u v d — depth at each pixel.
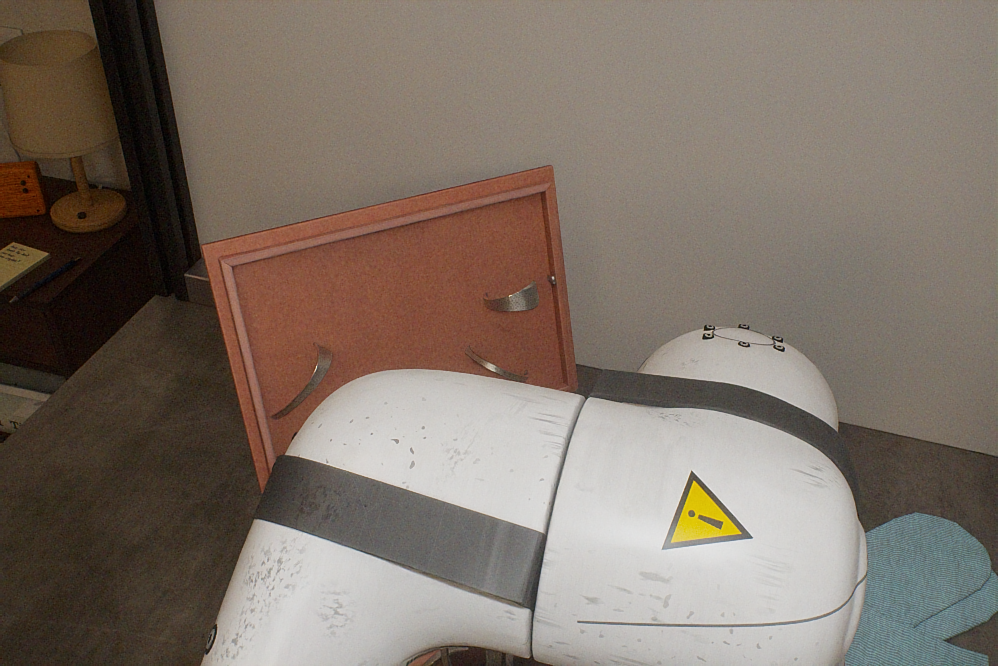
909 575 0.779
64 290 1.496
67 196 1.670
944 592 0.767
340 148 0.920
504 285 0.754
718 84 0.774
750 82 0.766
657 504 0.259
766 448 0.274
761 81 0.763
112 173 1.759
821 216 0.813
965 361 0.850
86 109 1.488
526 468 0.267
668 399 0.296
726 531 0.254
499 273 0.750
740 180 0.816
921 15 0.700
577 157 0.850
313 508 0.269
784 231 0.831
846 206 0.801
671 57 0.773
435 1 0.806
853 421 0.923
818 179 0.795
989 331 0.827
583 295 0.933
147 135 0.929
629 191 0.854
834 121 0.763
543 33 0.794
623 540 0.257
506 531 0.261
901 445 0.906
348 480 0.270
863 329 0.863
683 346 0.348
